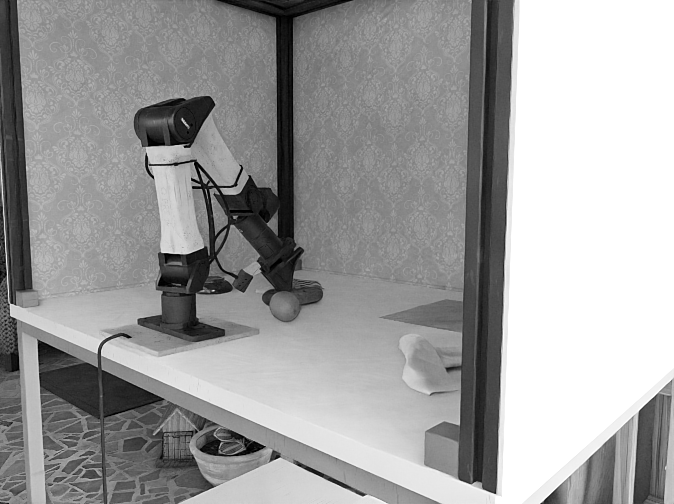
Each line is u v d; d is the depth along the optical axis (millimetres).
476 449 530
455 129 1506
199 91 1692
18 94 1302
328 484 1850
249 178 1195
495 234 493
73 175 1444
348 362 905
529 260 511
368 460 614
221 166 1124
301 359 920
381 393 768
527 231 503
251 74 1827
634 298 758
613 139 650
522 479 536
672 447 1174
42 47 1368
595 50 589
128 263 1570
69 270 1454
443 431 562
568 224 571
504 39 474
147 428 2829
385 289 1570
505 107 478
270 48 1875
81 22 1430
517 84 470
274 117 1910
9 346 3654
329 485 1844
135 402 3158
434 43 1529
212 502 1741
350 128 1752
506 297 490
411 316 1231
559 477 650
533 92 491
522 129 481
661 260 844
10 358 3675
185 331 1018
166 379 889
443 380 803
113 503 2156
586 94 580
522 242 498
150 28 1565
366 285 1635
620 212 688
